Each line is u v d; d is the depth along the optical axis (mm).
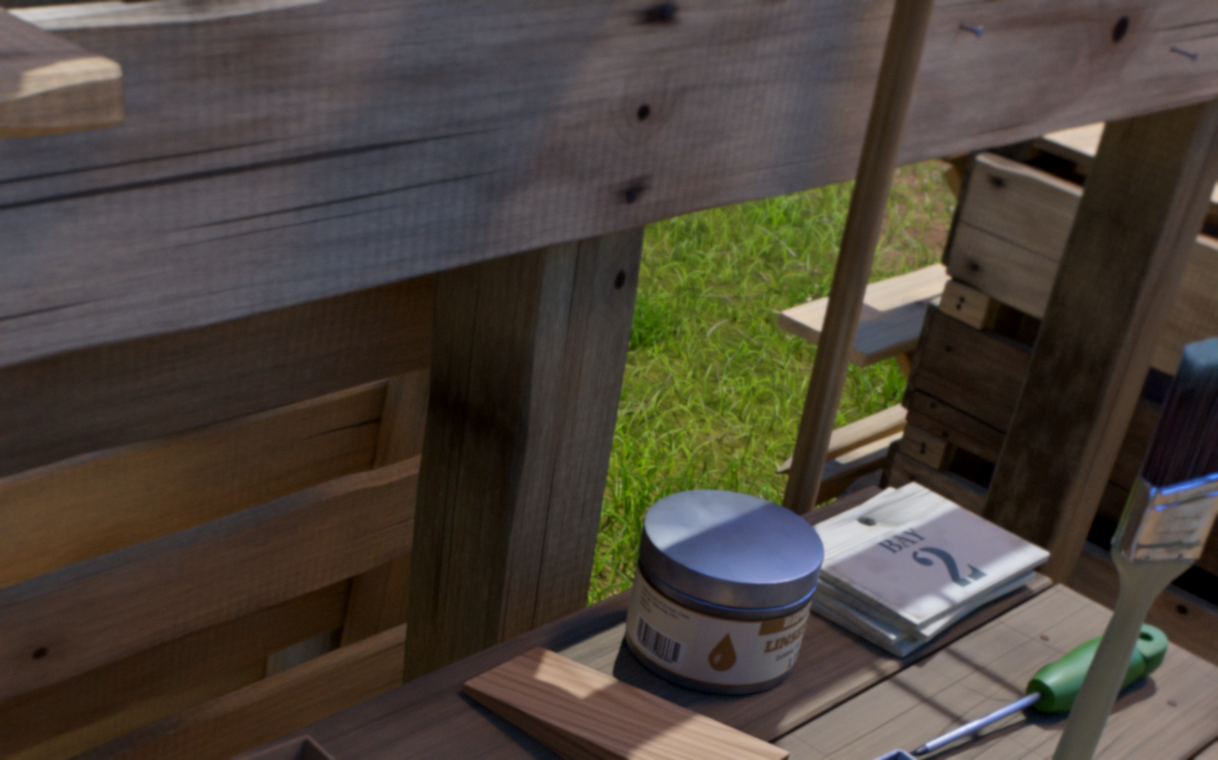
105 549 1161
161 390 955
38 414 903
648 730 844
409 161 798
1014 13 1113
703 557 887
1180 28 1293
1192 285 1674
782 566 891
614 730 843
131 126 681
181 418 981
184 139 702
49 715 1232
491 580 1066
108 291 714
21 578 1122
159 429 974
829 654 970
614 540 2715
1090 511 1742
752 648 901
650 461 3003
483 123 820
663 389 3222
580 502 1076
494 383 997
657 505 926
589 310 983
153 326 740
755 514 934
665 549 888
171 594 1076
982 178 1792
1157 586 743
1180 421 688
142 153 691
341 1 723
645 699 871
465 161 824
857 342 1995
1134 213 1519
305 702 1267
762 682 921
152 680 1291
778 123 990
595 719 852
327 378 1048
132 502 1150
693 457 2905
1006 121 1177
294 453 1237
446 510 1072
